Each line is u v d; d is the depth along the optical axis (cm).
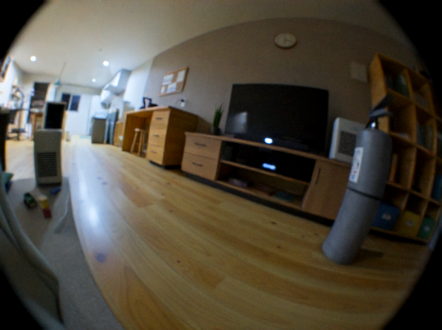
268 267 41.7
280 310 22.8
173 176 140.3
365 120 75.9
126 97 336.6
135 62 279.4
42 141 42.6
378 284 15.4
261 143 103.9
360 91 73.7
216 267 40.5
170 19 135.6
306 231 68.4
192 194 103.7
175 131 159.9
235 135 114.5
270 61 124.0
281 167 96.0
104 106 491.3
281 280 34.8
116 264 30.5
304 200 85.6
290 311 21.8
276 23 108.8
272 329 17.0
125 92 344.7
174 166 174.7
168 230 56.5
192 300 26.3
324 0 42.7
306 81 106.1
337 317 13.4
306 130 99.8
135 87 303.1
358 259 36.0
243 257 47.0
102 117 267.5
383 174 29.1
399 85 31.1
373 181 32.2
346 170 65.5
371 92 65.0
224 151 123.2
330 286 27.0
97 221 46.0
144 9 103.3
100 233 40.3
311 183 80.0
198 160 132.7
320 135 93.2
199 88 181.5
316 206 77.7
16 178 33.1
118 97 383.4
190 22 145.1
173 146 163.3
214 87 167.6
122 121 268.9
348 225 39.3
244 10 107.8
